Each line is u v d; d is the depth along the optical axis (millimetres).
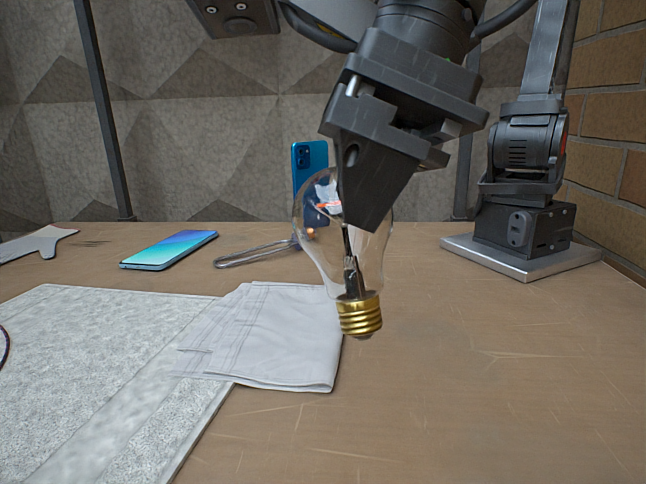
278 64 767
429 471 233
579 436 254
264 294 437
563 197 696
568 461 237
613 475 227
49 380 318
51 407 288
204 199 851
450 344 357
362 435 260
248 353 334
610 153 563
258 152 818
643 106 497
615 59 553
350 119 154
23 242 672
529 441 252
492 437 256
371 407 285
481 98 749
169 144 834
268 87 779
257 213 861
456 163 781
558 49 490
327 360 322
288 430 266
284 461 243
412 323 393
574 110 661
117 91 810
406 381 310
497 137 478
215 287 488
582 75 637
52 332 389
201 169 830
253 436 262
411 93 165
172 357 343
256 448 253
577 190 651
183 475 236
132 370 327
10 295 483
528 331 373
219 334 365
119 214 806
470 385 304
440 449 248
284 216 872
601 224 584
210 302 441
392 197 175
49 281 521
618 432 257
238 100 797
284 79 773
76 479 231
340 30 201
